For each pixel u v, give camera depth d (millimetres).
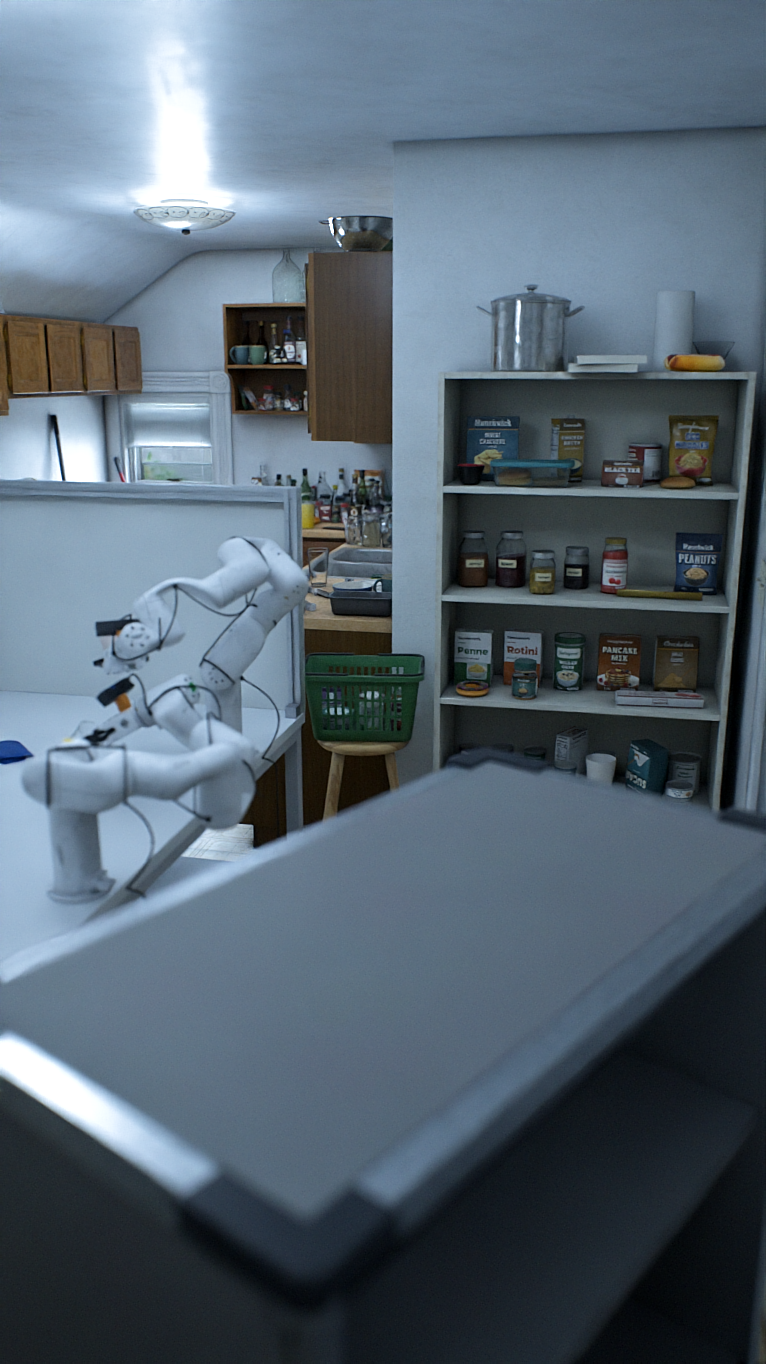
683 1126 1602
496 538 3733
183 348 6752
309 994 1147
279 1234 819
